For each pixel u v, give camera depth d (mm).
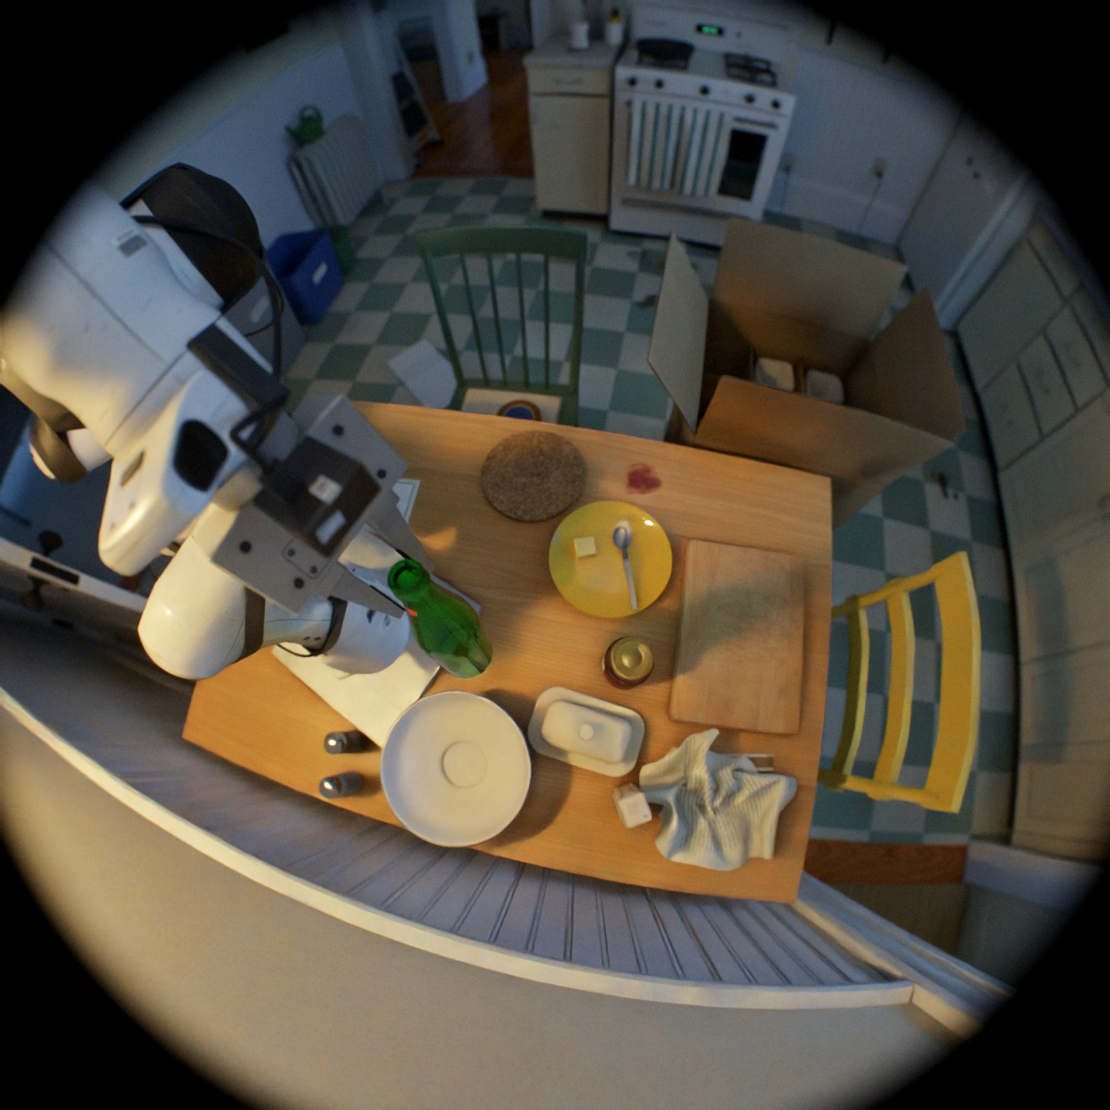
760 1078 223
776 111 1325
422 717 655
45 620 1171
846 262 836
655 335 767
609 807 646
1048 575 1204
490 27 3547
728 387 700
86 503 1771
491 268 958
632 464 828
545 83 1459
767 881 596
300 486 181
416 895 470
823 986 337
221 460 164
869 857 1201
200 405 158
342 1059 190
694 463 825
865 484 872
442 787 645
